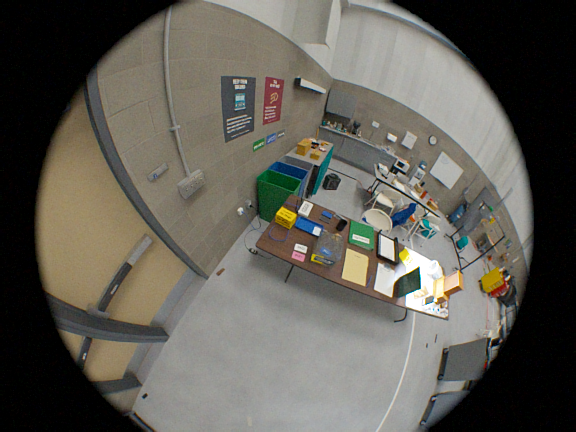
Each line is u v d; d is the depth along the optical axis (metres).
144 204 0.587
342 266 1.113
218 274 1.634
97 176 0.301
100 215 0.381
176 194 0.801
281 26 0.538
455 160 2.145
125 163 0.383
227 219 1.565
